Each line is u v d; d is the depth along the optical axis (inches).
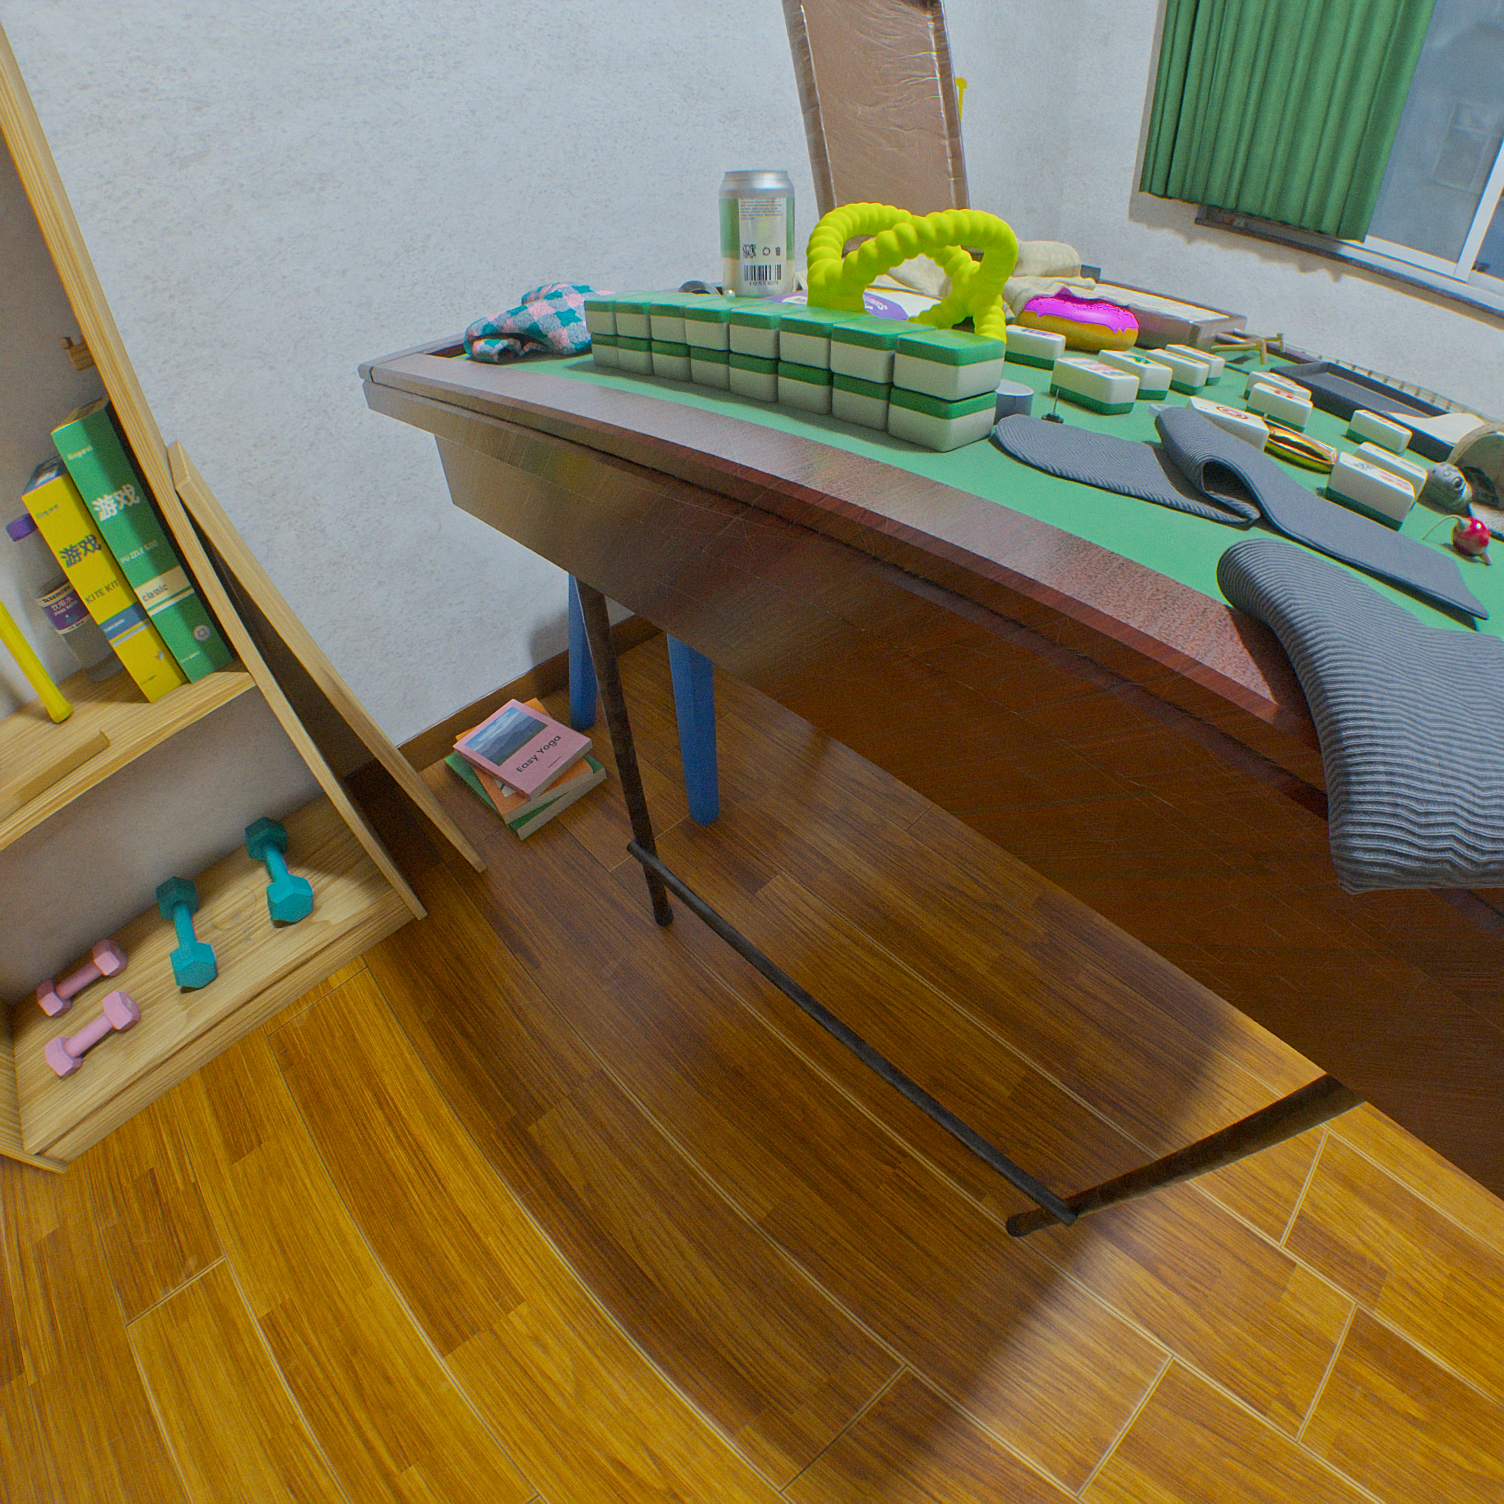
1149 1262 23.39
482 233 28.89
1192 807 5.56
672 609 12.92
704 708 37.89
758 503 7.77
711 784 41.19
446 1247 24.92
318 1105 29.22
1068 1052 31.24
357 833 31.24
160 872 33.23
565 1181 27.53
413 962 35.58
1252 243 49.77
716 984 34.91
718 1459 19.02
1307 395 13.20
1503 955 3.56
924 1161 27.98
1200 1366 19.61
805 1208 26.72
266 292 23.29
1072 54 47.25
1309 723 4.40
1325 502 8.85
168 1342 19.38
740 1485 18.23
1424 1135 5.73
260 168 19.48
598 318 12.95
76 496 16.41
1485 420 37.07
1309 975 6.41
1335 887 4.69
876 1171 27.79
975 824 9.81
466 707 46.54
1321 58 31.37
